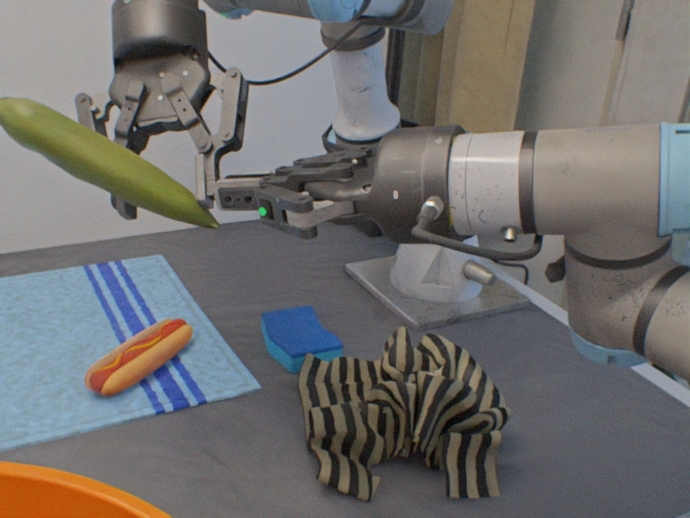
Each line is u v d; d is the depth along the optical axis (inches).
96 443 28.02
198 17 23.01
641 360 19.15
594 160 16.20
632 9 47.83
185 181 45.37
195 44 22.61
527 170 16.74
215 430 29.12
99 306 36.98
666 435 30.54
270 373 32.88
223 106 22.15
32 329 34.68
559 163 16.48
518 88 50.93
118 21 22.52
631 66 48.59
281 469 27.33
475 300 39.24
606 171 16.07
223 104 22.16
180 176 45.08
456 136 18.09
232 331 35.91
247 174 20.89
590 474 28.10
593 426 30.80
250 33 43.39
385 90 37.38
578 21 52.97
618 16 49.98
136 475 26.60
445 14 31.92
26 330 34.57
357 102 36.88
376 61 35.77
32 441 27.66
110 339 34.30
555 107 56.21
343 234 47.42
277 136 46.98
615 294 17.75
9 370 31.63
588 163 16.24
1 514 11.13
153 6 22.18
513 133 17.54
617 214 16.29
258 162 47.12
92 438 28.26
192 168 45.23
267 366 33.37
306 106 47.04
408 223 17.96
